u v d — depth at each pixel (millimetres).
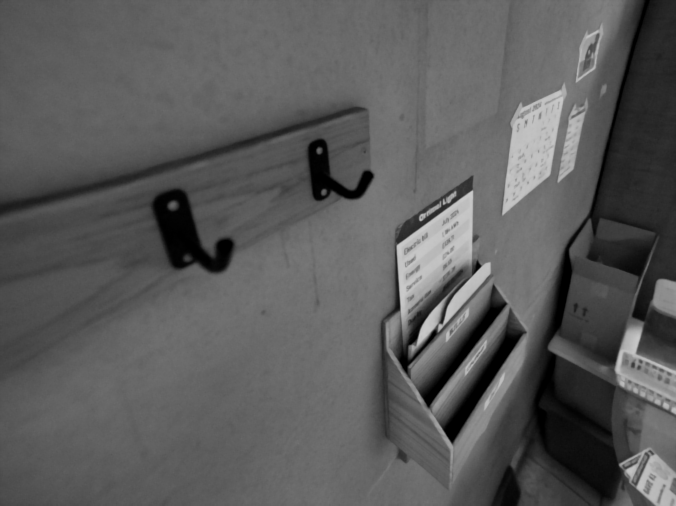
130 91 262
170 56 274
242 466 438
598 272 1391
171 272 295
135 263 275
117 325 297
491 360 779
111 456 327
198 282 335
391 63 450
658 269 1593
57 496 313
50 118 240
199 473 396
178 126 289
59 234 241
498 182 799
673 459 1832
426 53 497
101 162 261
